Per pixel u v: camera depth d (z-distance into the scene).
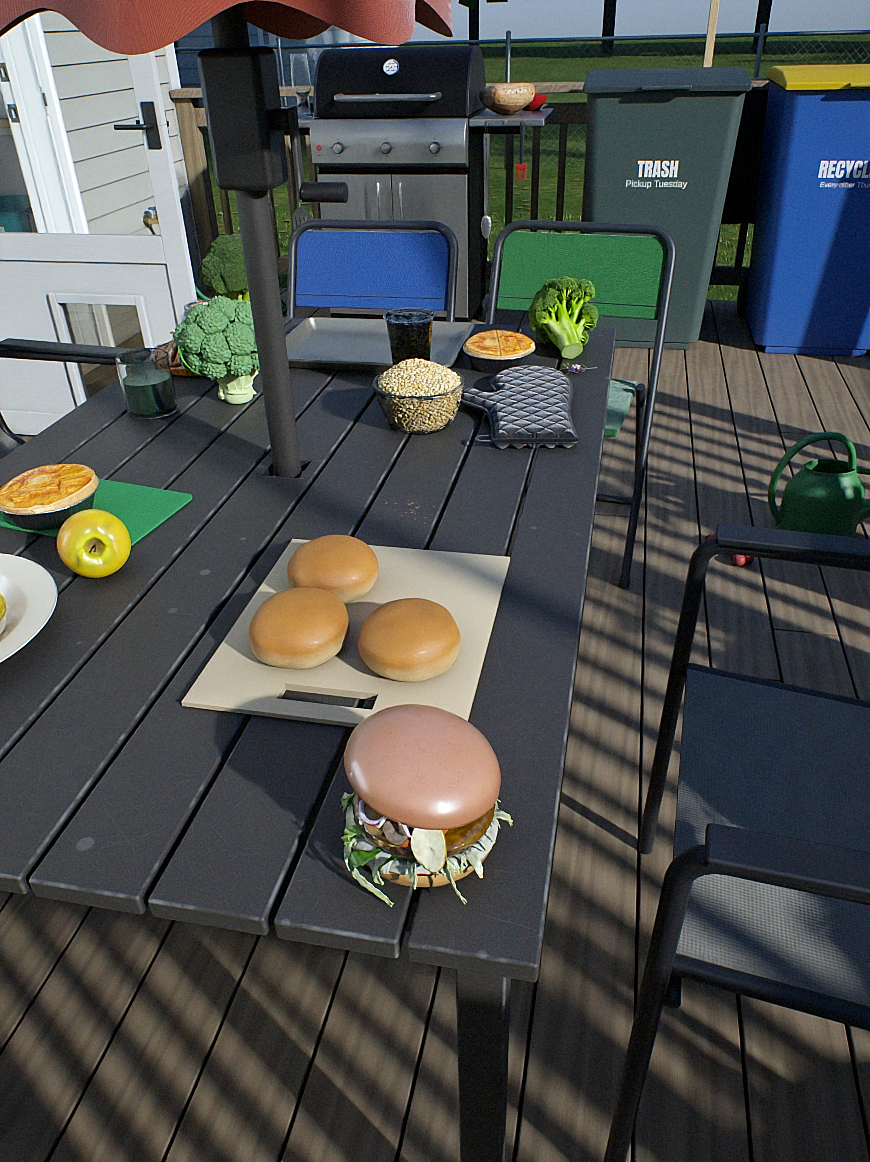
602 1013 1.300
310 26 1.120
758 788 1.106
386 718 0.627
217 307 1.340
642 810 1.627
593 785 1.682
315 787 0.715
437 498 1.136
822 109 3.187
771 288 3.578
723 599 2.197
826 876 0.713
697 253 3.555
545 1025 1.287
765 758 1.149
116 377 3.694
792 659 1.988
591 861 1.533
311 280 2.293
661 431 3.076
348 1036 1.281
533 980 0.585
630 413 3.219
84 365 3.823
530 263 2.200
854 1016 0.850
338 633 0.831
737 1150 1.140
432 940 0.594
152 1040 1.283
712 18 3.747
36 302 2.883
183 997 1.339
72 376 2.991
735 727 1.191
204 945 1.413
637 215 3.518
